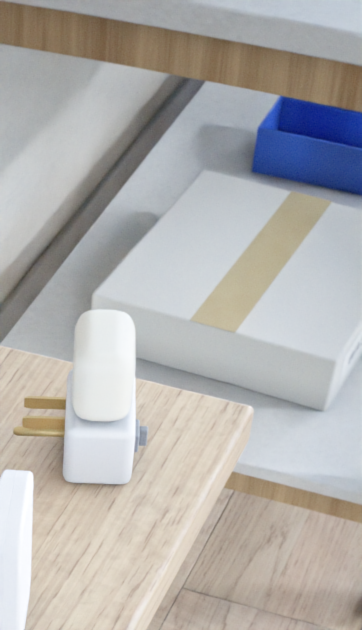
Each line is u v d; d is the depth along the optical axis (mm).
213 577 1707
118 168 2157
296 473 1548
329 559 1726
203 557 1729
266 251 1692
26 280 1963
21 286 1954
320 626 1655
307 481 1543
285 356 1580
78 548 600
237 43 1207
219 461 635
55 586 586
